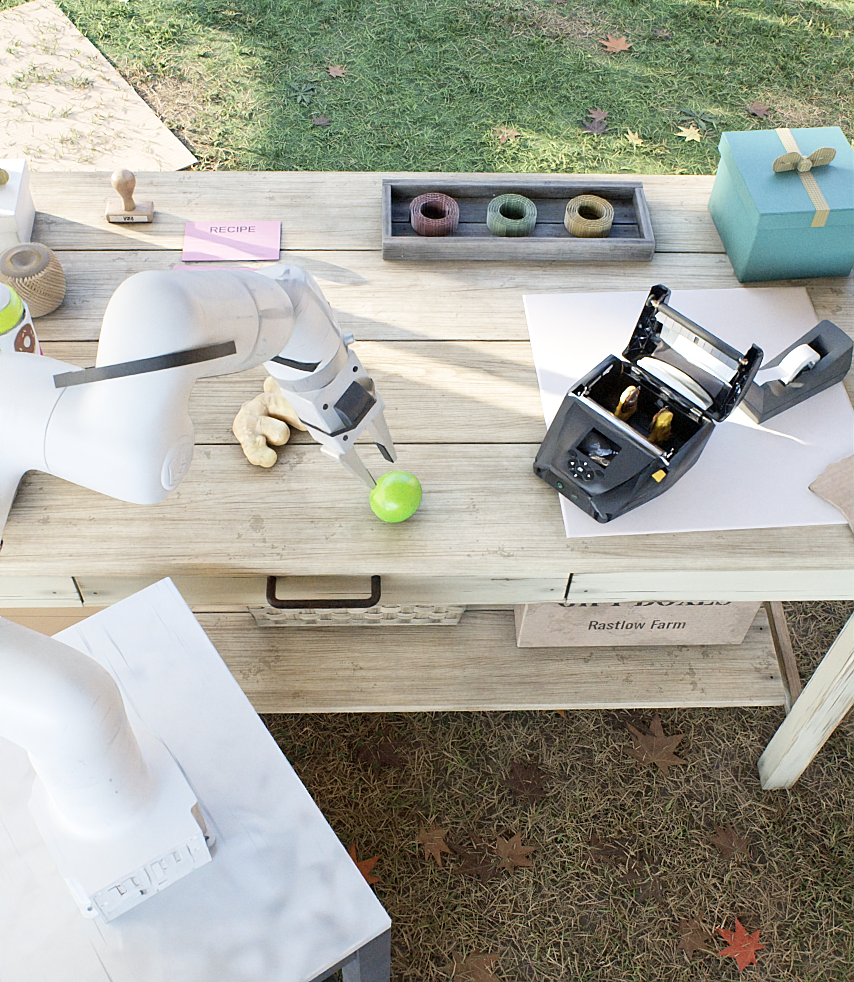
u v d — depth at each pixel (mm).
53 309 1459
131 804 961
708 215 1617
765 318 1501
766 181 1474
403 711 1788
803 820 1890
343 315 1479
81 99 2953
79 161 2807
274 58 3069
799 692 1831
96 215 1576
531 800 1895
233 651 1820
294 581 1355
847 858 1849
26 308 1273
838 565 1297
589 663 1828
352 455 1172
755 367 1288
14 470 846
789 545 1292
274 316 905
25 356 835
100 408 792
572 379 1426
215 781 1083
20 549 1255
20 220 1478
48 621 1803
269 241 1552
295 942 999
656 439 1336
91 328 1452
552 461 1306
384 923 1011
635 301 1511
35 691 824
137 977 977
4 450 824
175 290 786
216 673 1149
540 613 1756
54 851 963
